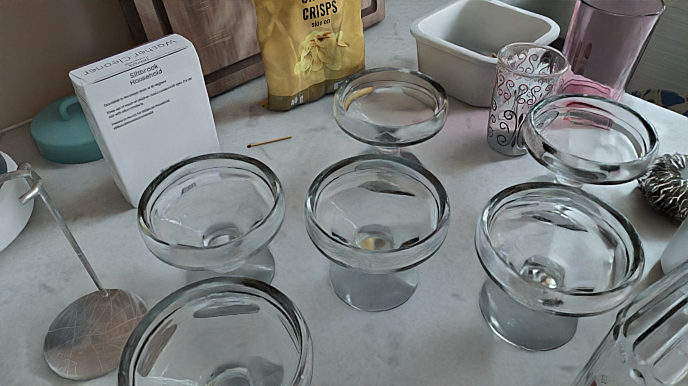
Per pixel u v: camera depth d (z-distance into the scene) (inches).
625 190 17.72
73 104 20.47
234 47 21.86
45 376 12.95
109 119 14.92
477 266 15.35
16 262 15.75
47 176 18.76
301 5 18.80
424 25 22.38
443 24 23.40
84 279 15.22
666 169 16.47
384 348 13.39
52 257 15.87
